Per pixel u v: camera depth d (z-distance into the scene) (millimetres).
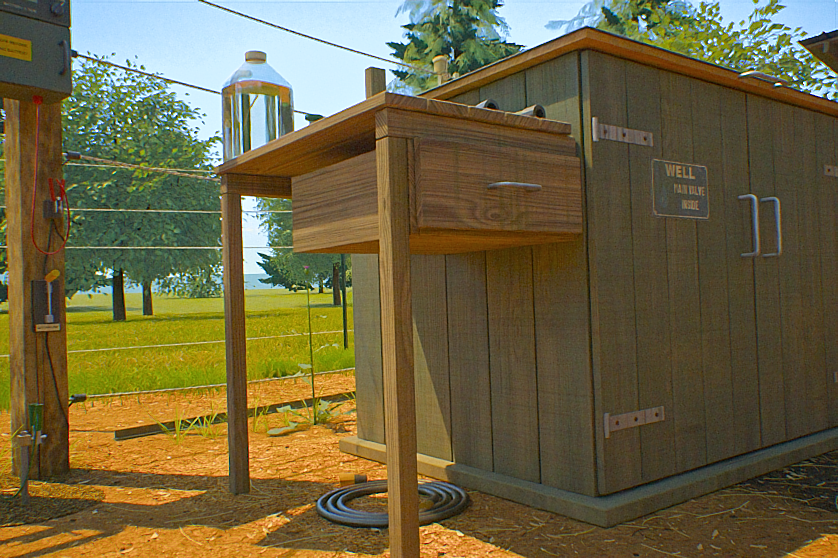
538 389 1532
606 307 1423
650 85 1539
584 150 1431
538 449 1537
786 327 1854
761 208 1801
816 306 1958
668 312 1547
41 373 1924
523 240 1388
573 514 1408
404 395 1161
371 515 1443
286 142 1424
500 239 1342
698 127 1644
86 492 1743
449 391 1773
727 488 1588
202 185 23885
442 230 1222
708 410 1625
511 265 1592
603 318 1416
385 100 1150
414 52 27344
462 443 1735
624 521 1376
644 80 1526
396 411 1154
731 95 1735
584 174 1434
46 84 1807
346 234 1344
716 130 1689
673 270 1564
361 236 1303
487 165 1264
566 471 1474
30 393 1902
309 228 1458
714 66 1647
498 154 1282
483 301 1667
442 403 1794
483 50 27094
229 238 1695
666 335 1540
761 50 14402
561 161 1381
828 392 1982
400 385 1157
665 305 1541
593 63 1427
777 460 1730
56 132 1978
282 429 2452
